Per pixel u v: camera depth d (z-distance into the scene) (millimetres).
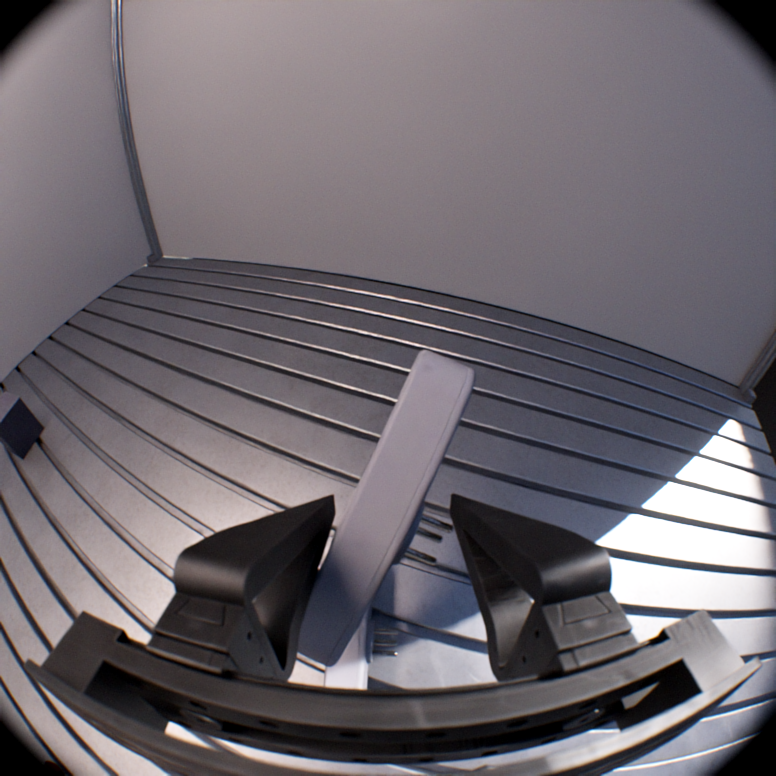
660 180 272
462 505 119
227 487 275
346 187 447
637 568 211
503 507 265
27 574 171
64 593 173
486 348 417
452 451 307
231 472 285
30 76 173
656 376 387
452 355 410
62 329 476
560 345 427
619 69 204
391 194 433
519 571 70
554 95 264
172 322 465
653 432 316
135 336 442
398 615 204
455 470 292
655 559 218
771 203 192
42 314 434
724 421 322
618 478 277
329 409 342
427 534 132
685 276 331
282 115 388
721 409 339
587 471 286
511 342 428
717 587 176
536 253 414
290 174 457
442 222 437
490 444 312
